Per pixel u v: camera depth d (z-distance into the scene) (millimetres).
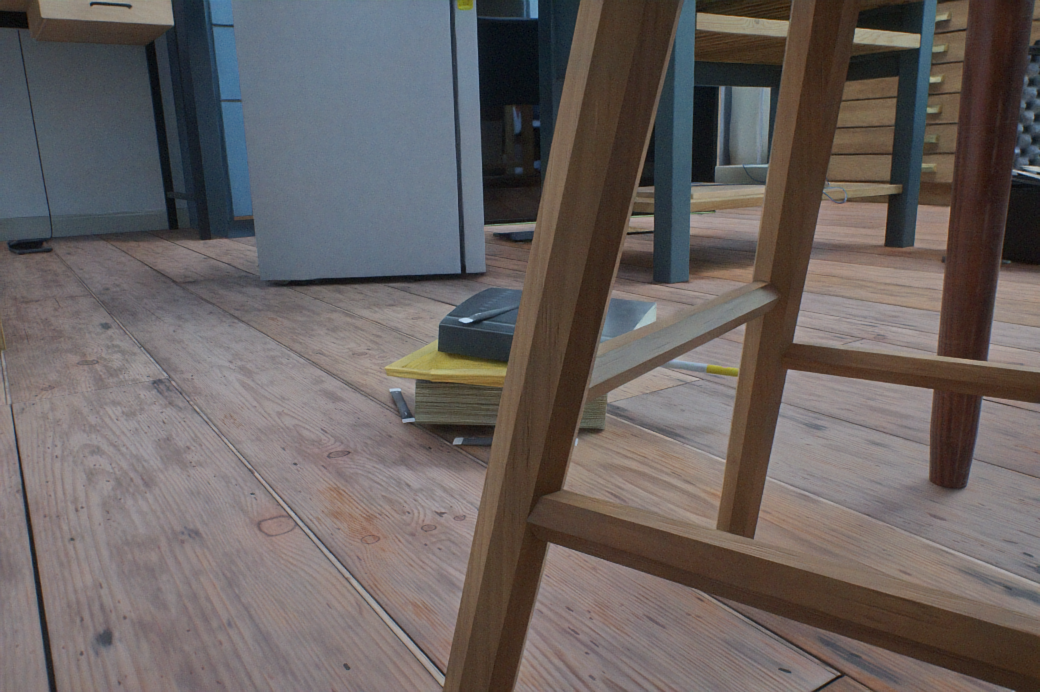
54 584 495
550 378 248
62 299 1524
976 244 548
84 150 2815
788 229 411
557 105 1729
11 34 2637
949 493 587
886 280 1483
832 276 1549
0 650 429
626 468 649
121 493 628
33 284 1722
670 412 782
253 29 1473
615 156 234
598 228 238
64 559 526
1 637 441
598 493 604
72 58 2744
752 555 217
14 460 703
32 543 564
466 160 1557
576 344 247
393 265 1596
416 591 475
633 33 226
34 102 2707
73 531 565
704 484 615
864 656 404
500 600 265
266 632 439
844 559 499
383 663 409
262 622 449
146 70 2876
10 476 667
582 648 417
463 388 718
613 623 438
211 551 531
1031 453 657
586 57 232
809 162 394
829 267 1656
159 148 2890
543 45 1716
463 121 1539
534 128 2248
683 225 1496
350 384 911
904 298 1312
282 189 1545
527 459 254
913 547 511
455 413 725
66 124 2770
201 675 404
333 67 1499
